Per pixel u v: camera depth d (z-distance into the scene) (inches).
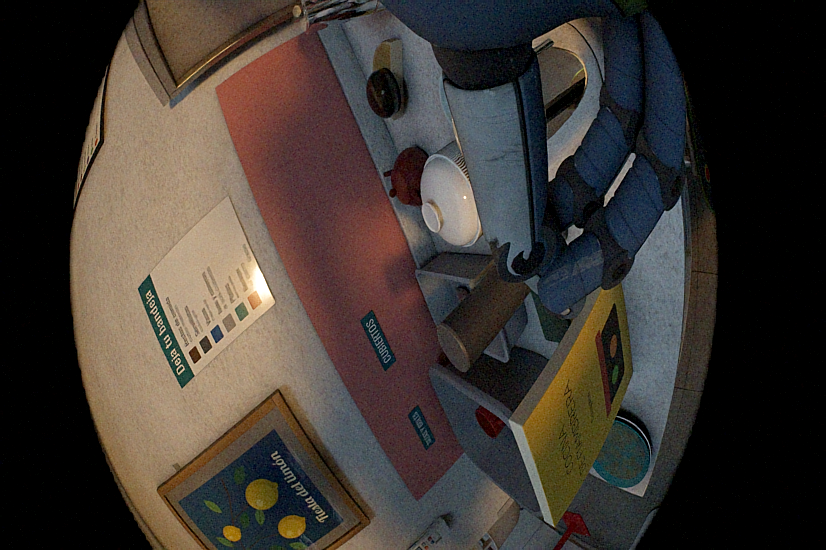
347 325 25.33
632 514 48.61
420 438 28.76
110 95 13.00
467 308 11.62
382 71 19.01
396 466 27.81
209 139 19.92
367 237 25.82
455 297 28.41
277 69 21.77
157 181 17.92
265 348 22.66
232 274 21.30
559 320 15.36
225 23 15.05
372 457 26.93
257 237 22.18
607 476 15.22
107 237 15.22
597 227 2.99
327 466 24.47
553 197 3.56
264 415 21.87
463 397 28.66
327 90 23.75
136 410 16.63
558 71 5.71
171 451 18.33
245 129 21.04
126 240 16.56
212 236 20.46
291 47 22.11
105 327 15.03
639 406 11.85
